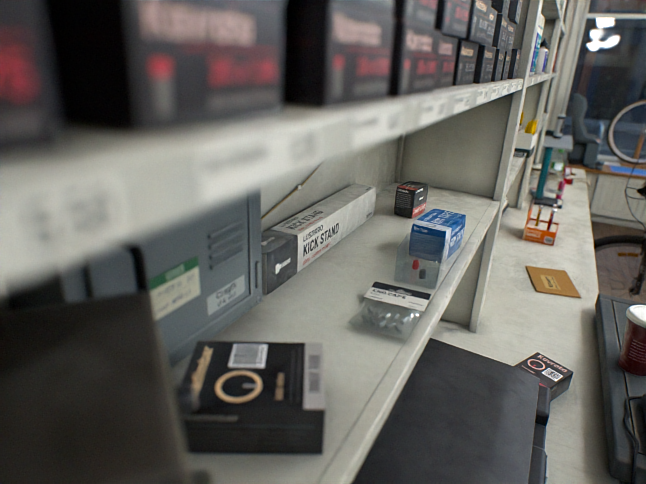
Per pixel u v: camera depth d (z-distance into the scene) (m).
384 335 0.528
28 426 0.165
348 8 0.220
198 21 0.145
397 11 0.297
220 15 0.154
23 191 0.087
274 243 0.613
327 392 0.434
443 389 0.726
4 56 0.095
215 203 0.140
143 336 0.221
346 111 0.216
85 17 0.129
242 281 0.499
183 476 0.155
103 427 0.167
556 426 0.906
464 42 0.498
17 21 0.096
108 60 0.130
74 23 0.132
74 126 0.146
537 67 1.672
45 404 0.176
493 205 1.034
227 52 0.161
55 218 0.094
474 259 1.173
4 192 0.084
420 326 0.549
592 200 4.659
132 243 0.319
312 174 0.759
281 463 0.356
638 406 0.877
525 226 1.859
